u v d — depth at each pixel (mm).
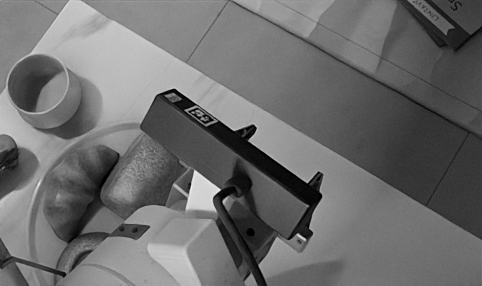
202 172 599
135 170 1065
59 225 1076
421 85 1991
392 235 1037
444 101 1969
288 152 1094
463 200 1893
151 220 640
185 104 616
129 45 1185
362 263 1032
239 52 2105
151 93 1154
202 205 622
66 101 1111
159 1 2191
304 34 2084
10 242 1115
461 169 1917
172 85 1153
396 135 1968
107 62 1181
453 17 2025
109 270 602
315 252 1046
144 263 606
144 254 611
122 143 1125
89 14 1212
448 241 1024
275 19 2112
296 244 696
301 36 2086
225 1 2159
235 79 2082
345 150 1976
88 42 1197
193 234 594
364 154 1965
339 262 1037
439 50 2014
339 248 1042
